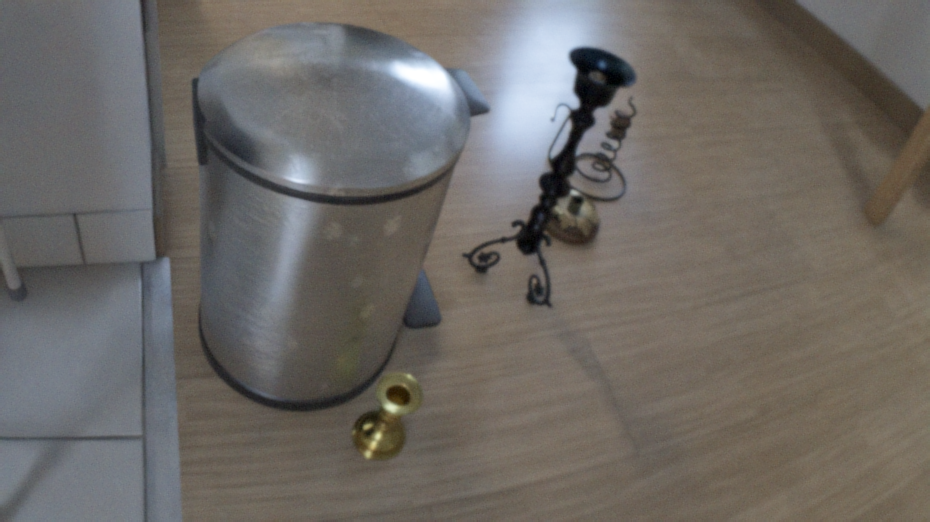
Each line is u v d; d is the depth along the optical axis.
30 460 0.672
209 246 0.629
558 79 1.163
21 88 0.708
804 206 0.818
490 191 0.939
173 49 1.324
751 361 0.629
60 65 0.689
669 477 0.547
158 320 0.810
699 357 0.655
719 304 0.710
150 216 0.832
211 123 0.530
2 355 0.785
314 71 0.530
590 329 0.723
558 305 0.760
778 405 0.570
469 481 0.601
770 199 0.845
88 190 0.809
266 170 0.487
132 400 0.726
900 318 0.596
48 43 0.671
